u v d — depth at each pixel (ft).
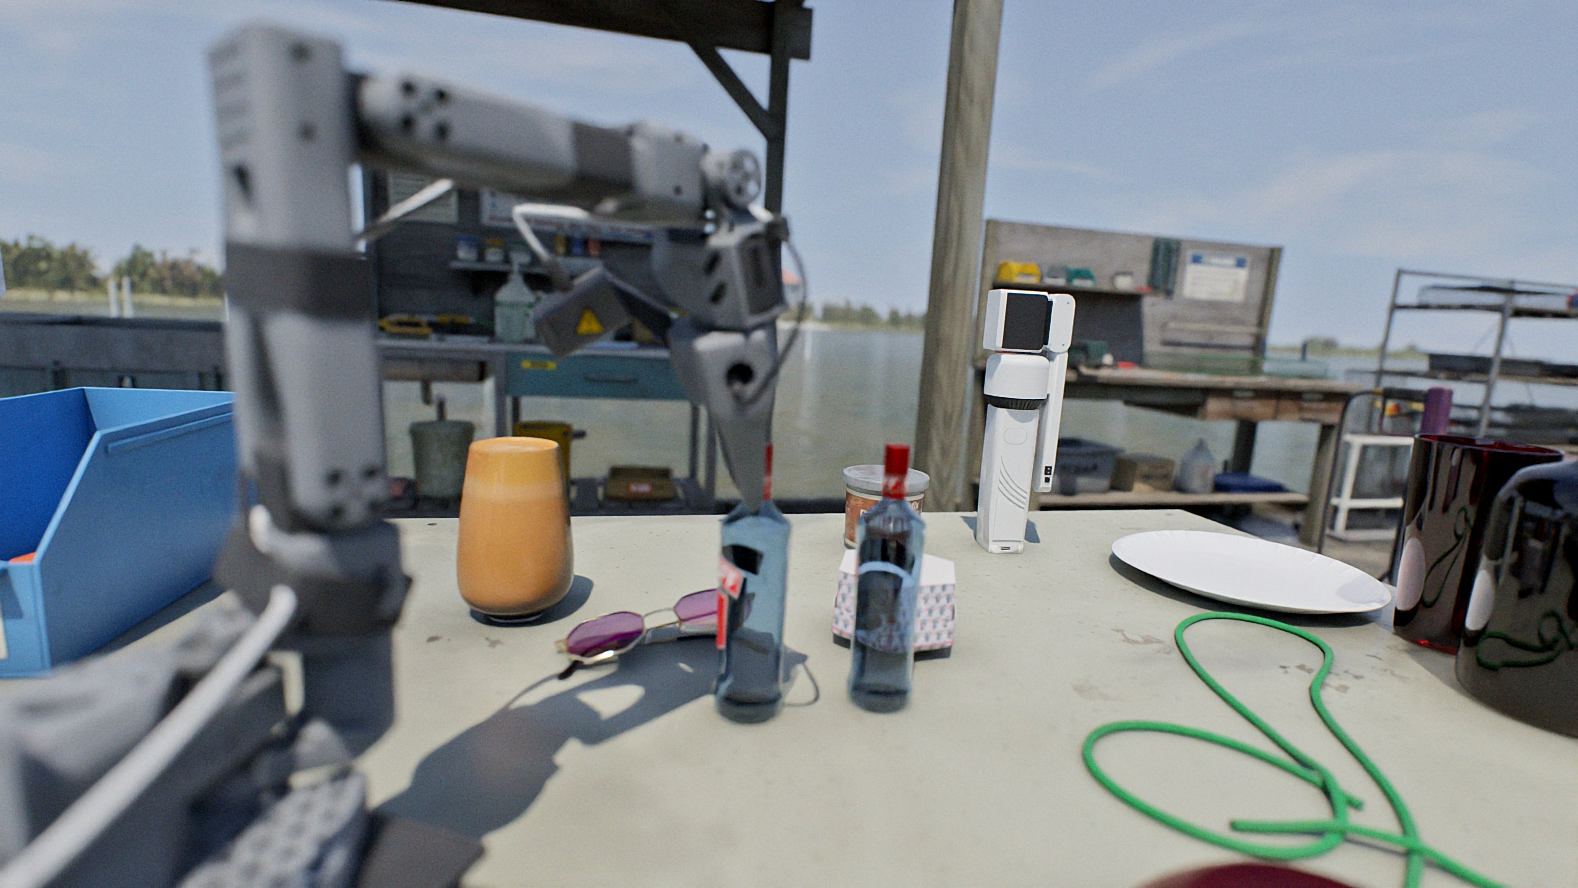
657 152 0.995
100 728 0.620
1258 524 14.967
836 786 1.230
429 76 0.748
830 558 2.370
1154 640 1.887
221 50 0.719
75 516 1.462
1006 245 13.303
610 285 1.184
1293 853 1.113
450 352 9.275
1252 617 2.038
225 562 0.822
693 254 1.137
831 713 1.453
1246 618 2.042
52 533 1.407
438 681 1.486
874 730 1.402
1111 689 1.617
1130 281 13.589
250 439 0.832
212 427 1.913
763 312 1.152
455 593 1.923
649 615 1.858
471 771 1.213
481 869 1.008
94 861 0.613
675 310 10.783
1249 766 1.357
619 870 1.021
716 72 11.319
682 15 11.059
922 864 1.066
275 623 0.697
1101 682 1.646
